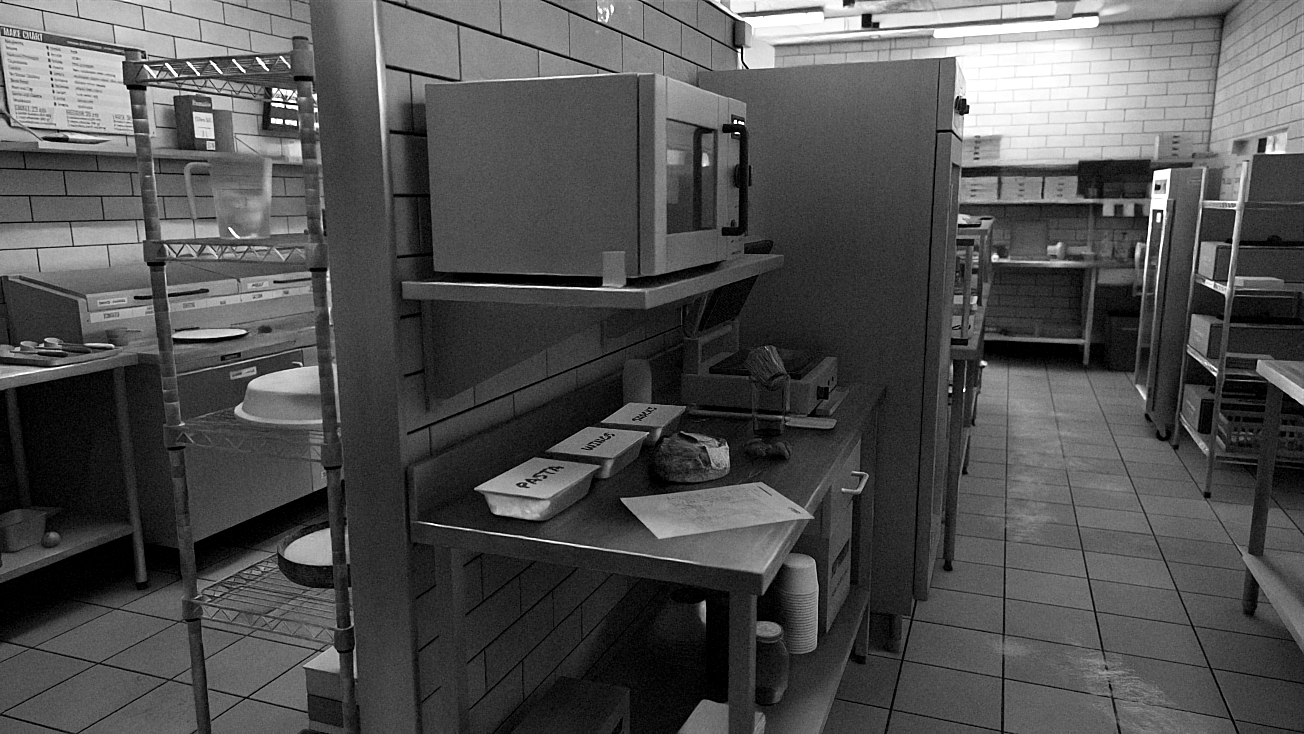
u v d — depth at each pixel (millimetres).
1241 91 6752
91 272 3768
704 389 2391
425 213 1597
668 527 1554
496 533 1533
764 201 2797
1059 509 4280
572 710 1935
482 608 1863
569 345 2161
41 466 3640
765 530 1540
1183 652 2951
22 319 3530
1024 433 5629
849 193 2702
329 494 1661
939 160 2597
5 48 3499
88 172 3846
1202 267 4942
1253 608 3205
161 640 3051
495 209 1490
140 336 3656
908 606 2858
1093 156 8046
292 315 4391
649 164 1381
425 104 1579
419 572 1648
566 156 1428
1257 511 3151
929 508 2781
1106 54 7878
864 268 2724
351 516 1631
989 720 2567
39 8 3624
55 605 3321
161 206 4178
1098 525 4074
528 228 1474
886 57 8512
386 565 1622
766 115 2749
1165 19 7687
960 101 2725
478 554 1834
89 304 3450
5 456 3603
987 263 5892
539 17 1931
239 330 3774
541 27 1941
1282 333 4581
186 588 1837
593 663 2416
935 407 2721
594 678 2429
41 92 3632
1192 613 3224
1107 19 7697
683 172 1764
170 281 3847
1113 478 4746
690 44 2820
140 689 2751
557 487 1603
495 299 1473
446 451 1664
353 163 1498
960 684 2753
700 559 1418
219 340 3581
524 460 1933
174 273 3994
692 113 1521
